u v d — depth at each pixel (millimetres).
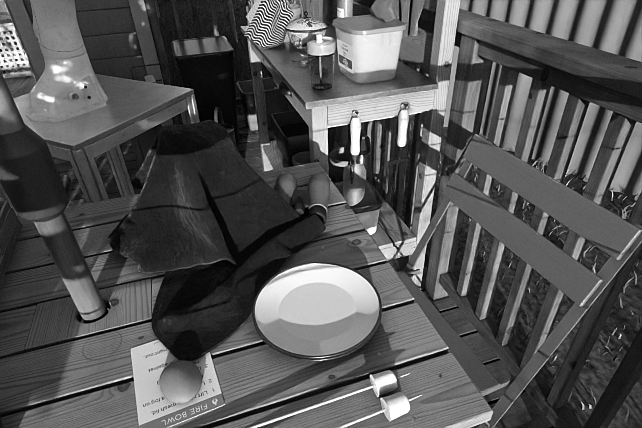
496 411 876
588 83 870
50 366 622
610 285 925
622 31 2107
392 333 654
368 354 624
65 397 587
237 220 821
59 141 1089
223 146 834
